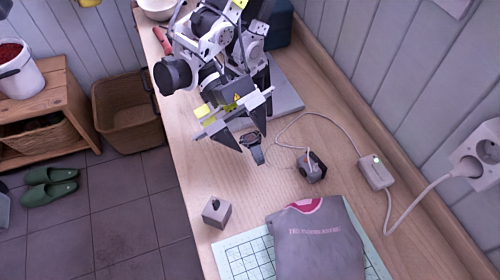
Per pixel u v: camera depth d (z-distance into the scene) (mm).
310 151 694
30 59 1362
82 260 1450
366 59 708
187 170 697
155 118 1616
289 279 547
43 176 1619
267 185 678
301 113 797
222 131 616
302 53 933
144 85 987
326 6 800
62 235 1516
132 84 1911
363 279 560
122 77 1809
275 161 713
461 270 580
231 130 750
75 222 1554
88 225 1546
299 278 548
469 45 464
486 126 436
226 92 538
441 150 576
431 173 618
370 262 584
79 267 1432
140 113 1955
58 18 1463
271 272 572
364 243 604
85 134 1620
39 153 1672
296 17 954
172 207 1605
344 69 807
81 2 1315
